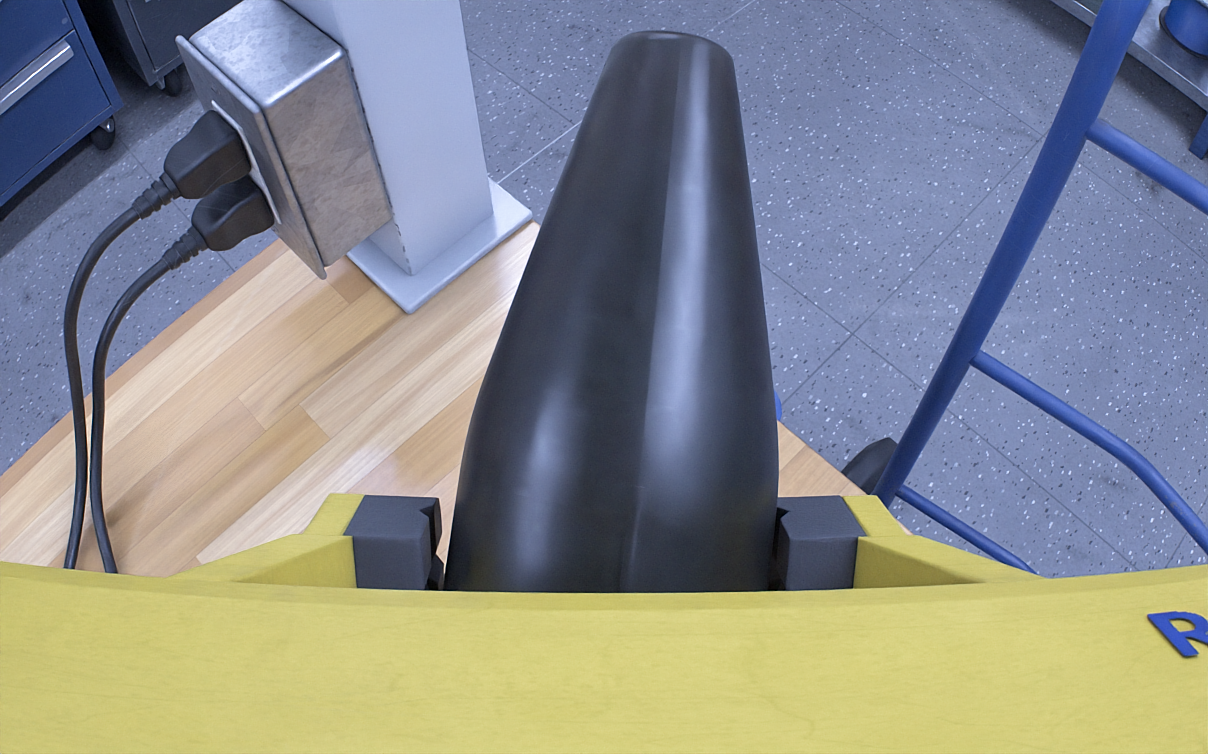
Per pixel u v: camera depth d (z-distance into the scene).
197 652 0.070
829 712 0.066
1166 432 1.485
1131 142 0.562
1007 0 1.979
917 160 1.752
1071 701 0.065
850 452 1.482
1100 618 0.076
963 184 1.726
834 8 1.950
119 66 1.932
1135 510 1.423
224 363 0.527
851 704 0.066
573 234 0.116
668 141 0.115
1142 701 0.064
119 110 1.864
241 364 0.527
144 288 0.431
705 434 0.111
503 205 0.567
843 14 1.941
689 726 0.064
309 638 0.074
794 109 1.810
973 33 1.922
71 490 0.491
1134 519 1.416
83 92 1.599
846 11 1.946
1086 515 1.423
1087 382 1.532
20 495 0.489
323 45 0.394
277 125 0.391
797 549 0.119
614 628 0.077
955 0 1.972
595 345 0.111
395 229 0.509
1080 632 0.074
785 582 0.121
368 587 0.119
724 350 0.114
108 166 1.789
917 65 1.871
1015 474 1.459
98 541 0.465
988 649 0.073
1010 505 1.435
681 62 0.118
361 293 0.547
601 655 0.073
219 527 0.482
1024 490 1.446
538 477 0.110
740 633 0.077
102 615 0.074
